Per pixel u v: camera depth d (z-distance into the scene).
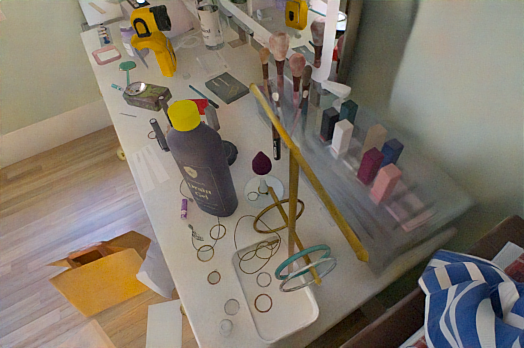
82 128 1.725
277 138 0.531
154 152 0.613
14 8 1.205
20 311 1.148
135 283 1.126
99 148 1.687
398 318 0.302
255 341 0.392
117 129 0.665
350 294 0.422
